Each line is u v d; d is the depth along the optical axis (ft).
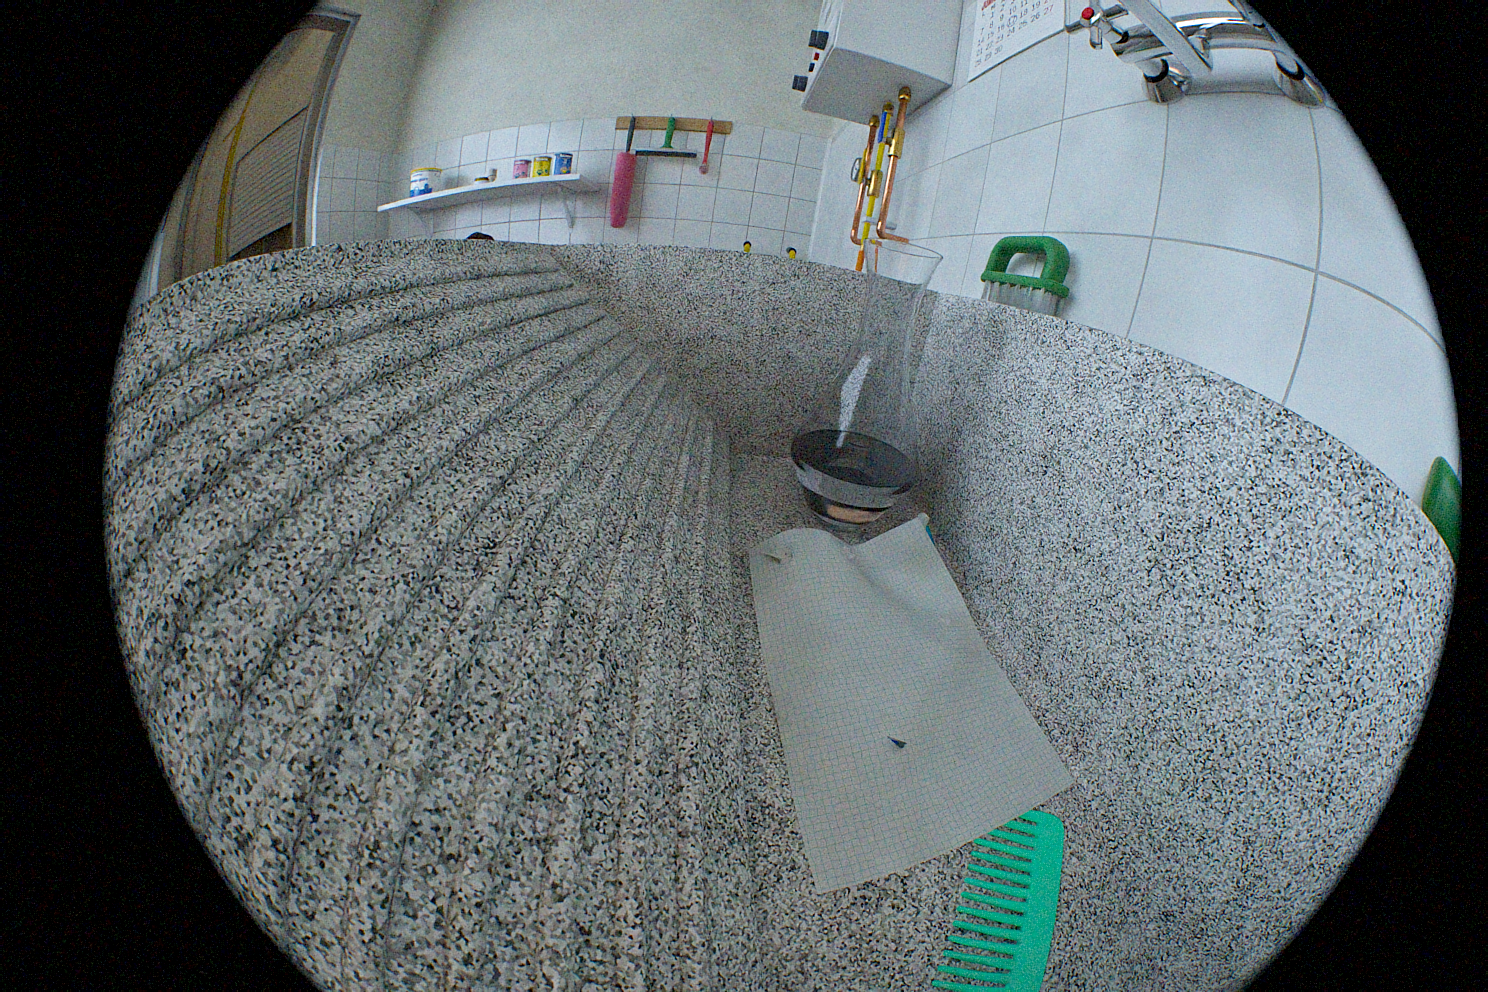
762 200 4.473
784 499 1.621
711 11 2.755
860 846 0.560
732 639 0.859
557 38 2.579
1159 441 0.620
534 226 4.139
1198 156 0.405
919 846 0.559
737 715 0.699
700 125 3.746
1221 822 0.280
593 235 4.393
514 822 0.270
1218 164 0.360
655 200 4.282
